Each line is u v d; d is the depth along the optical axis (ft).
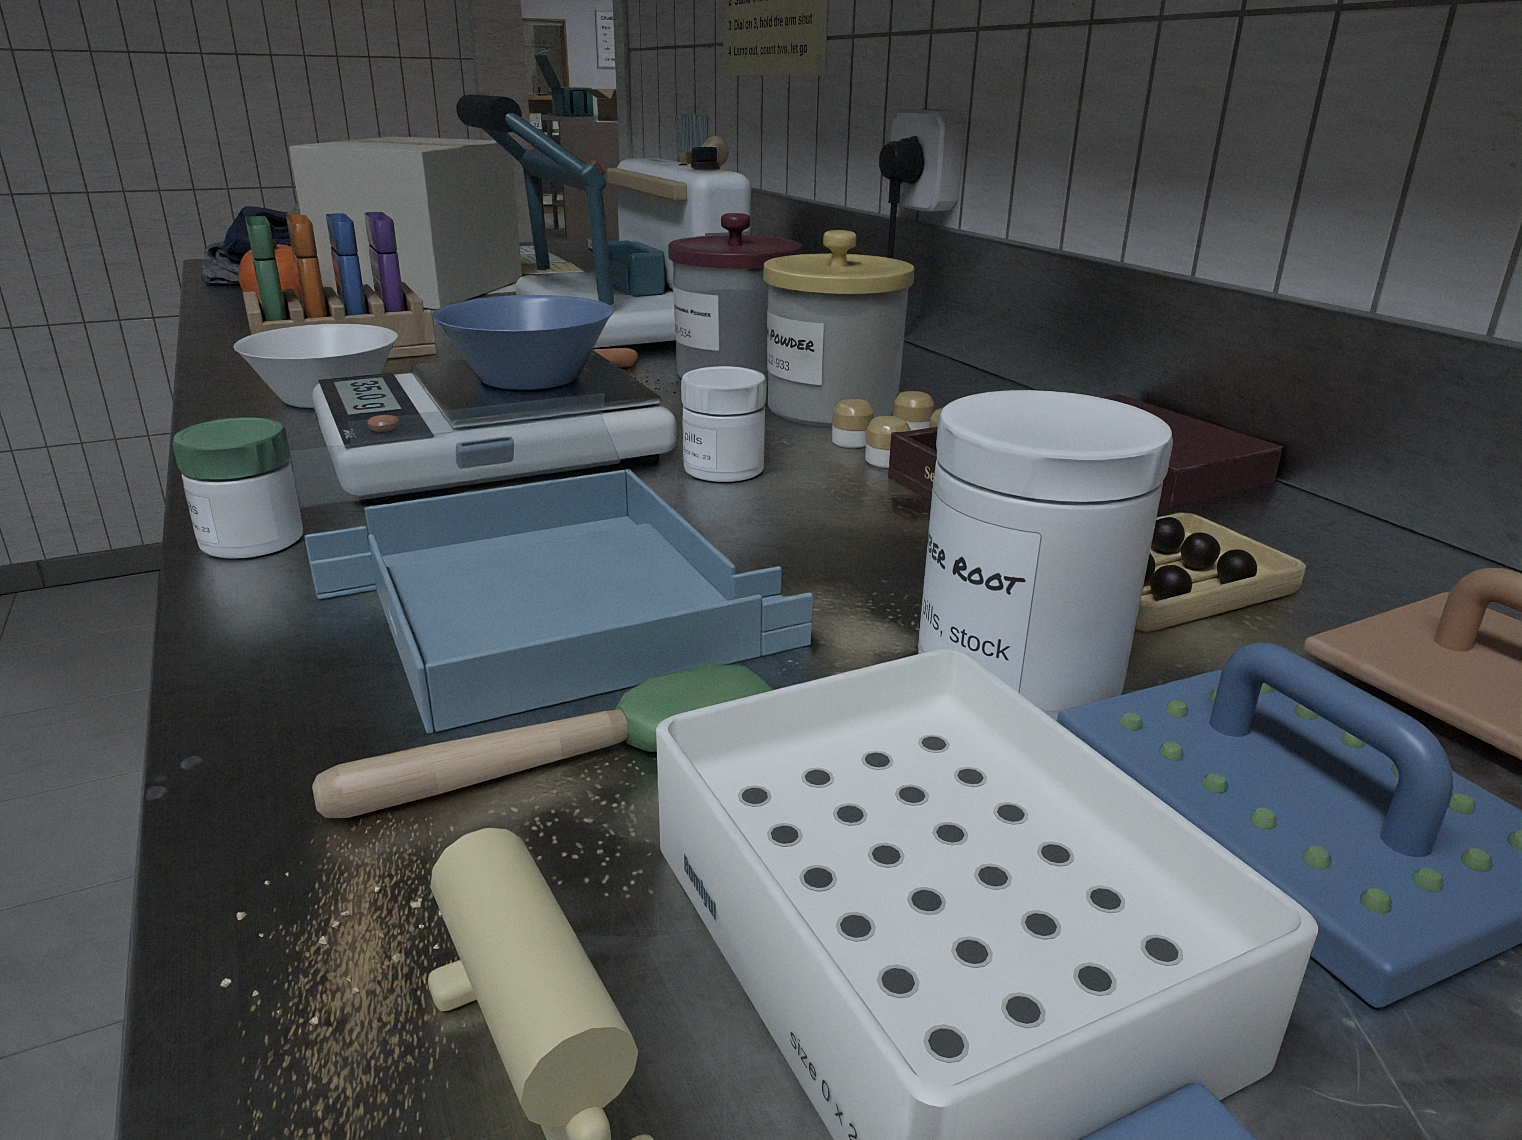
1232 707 1.213
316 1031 0.896
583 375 2.344
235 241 4.045
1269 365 2.146
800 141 3.817
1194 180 2.307
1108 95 2.483
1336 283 2.052
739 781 1.061
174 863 1.085
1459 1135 0.819
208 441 1.706
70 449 7.812
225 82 7.338
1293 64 2.051
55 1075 4.162
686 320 2.760
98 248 7.395
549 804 1.180
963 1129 0.673
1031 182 2.771
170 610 1.597
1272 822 1.072
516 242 4.145
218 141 7.459
